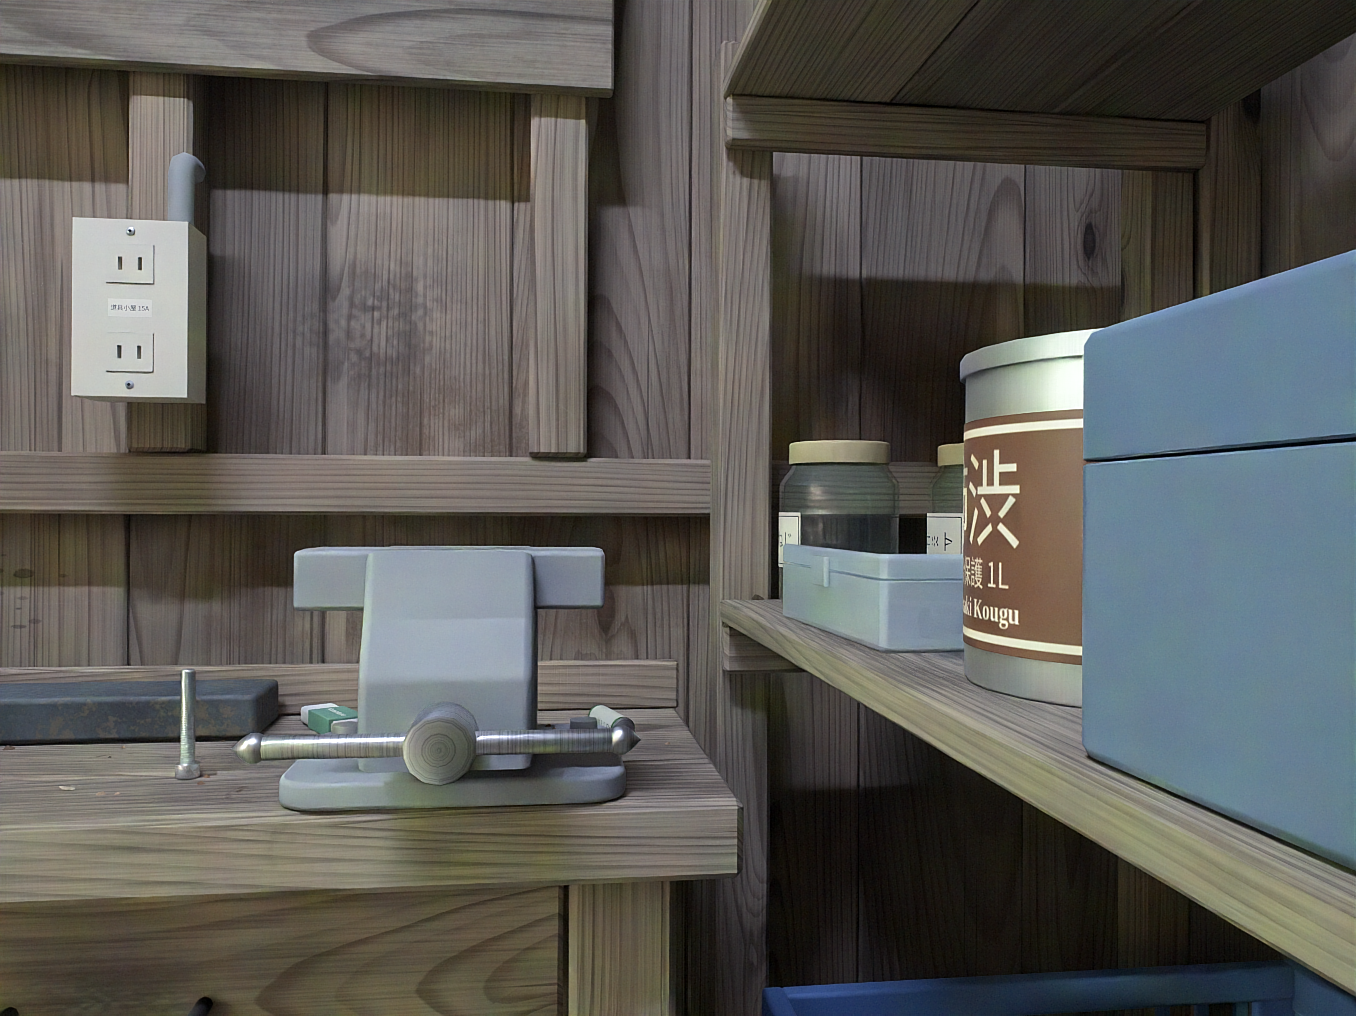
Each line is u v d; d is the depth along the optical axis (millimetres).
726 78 746
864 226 877
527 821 506
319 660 819
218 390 809
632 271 851
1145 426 244
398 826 499
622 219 850
